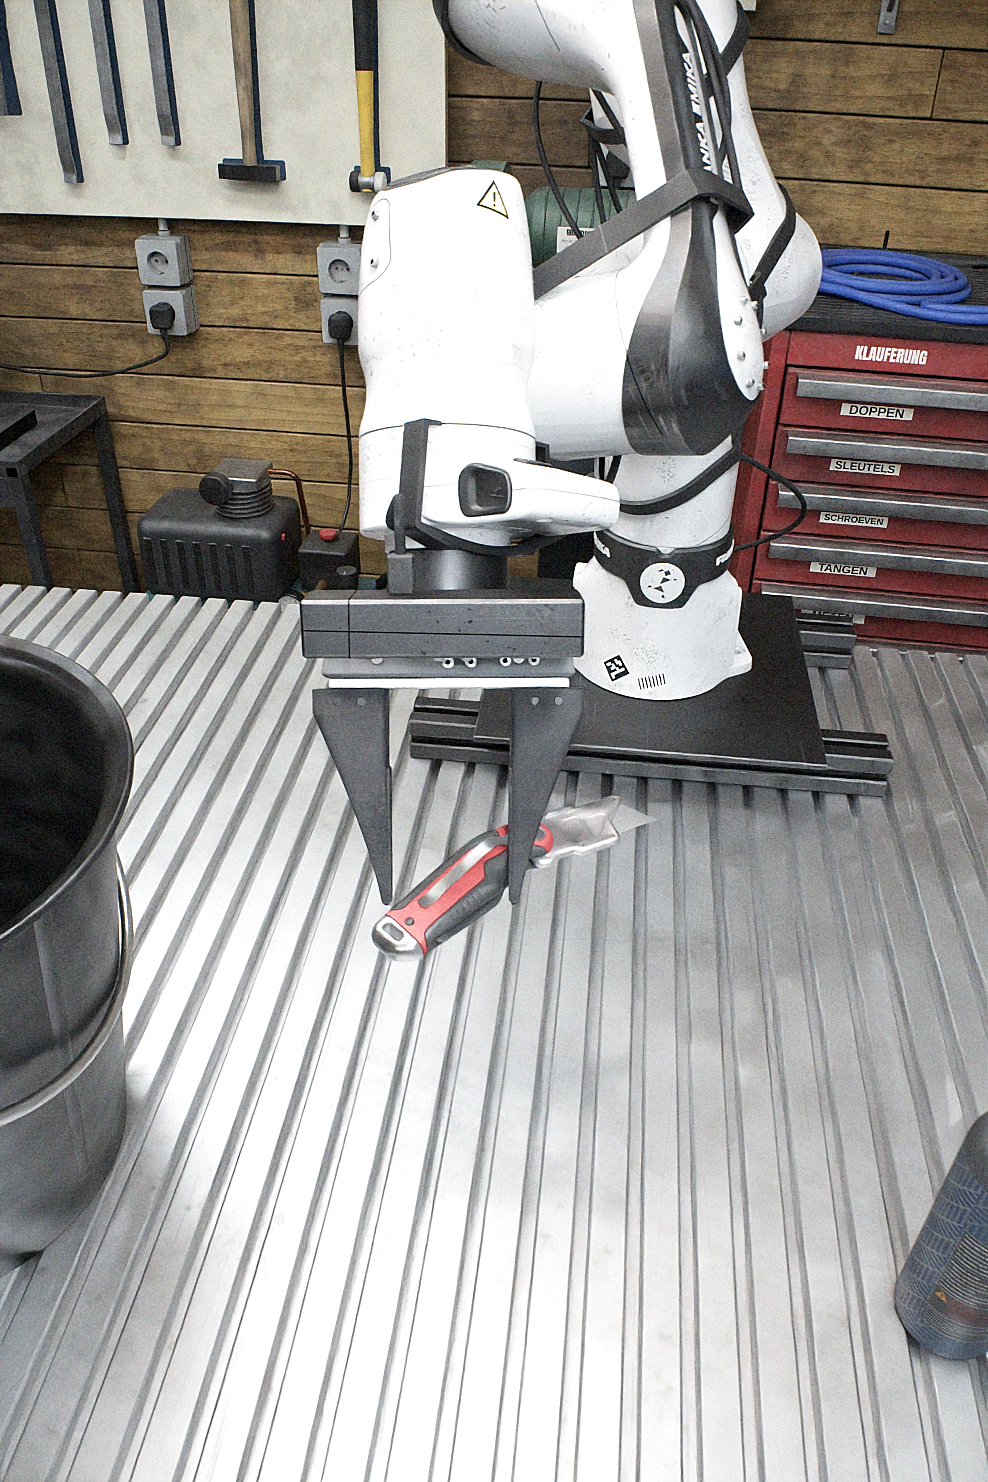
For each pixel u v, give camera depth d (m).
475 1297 0.582
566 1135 0.664
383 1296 0.581
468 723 0.946
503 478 0.476
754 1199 0.631
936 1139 0.666
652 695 0.967
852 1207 0.628
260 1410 0.538
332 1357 0.559
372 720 0.547
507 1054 0.713
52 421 1.993
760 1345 0.563
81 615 1.180
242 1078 0.693
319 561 1.928
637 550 0.905
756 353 0.552
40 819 0.647
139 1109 0.672
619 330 0.538
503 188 0.512
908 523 1.469
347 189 1.741
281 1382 0.554
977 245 1.690
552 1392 0.542
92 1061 0.562
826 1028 0.734
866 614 1.526
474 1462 0.515
